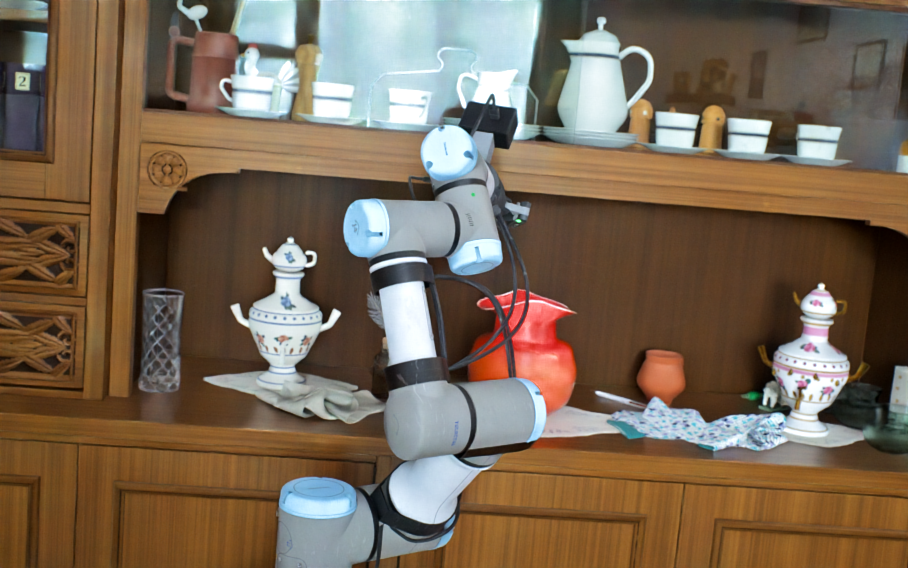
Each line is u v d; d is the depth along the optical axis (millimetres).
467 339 2004
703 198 1684
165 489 1572
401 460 1590
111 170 1596
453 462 1190
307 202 1952
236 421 1598
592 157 1662
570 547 1625
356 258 1971
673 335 2024
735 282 2015
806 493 1633
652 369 1905
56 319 1622
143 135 1621
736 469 1614
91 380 1639
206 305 1969
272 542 1599
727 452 1657
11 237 1600
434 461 1211
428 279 1140
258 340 1791
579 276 1998
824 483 1624
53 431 1550
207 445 1572
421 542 1276
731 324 2027
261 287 1969
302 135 1634
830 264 2020
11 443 1557
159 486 1572
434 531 1277
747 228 2002
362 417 1653
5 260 1603
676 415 1796
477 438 1117
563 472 1607
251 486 1585
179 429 1560
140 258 1742
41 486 1568
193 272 1959
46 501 1572
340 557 1233
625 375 2030
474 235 1190
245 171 1938
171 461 1573
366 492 1282
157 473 1575
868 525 1646
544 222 1980
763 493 1629
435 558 1610
